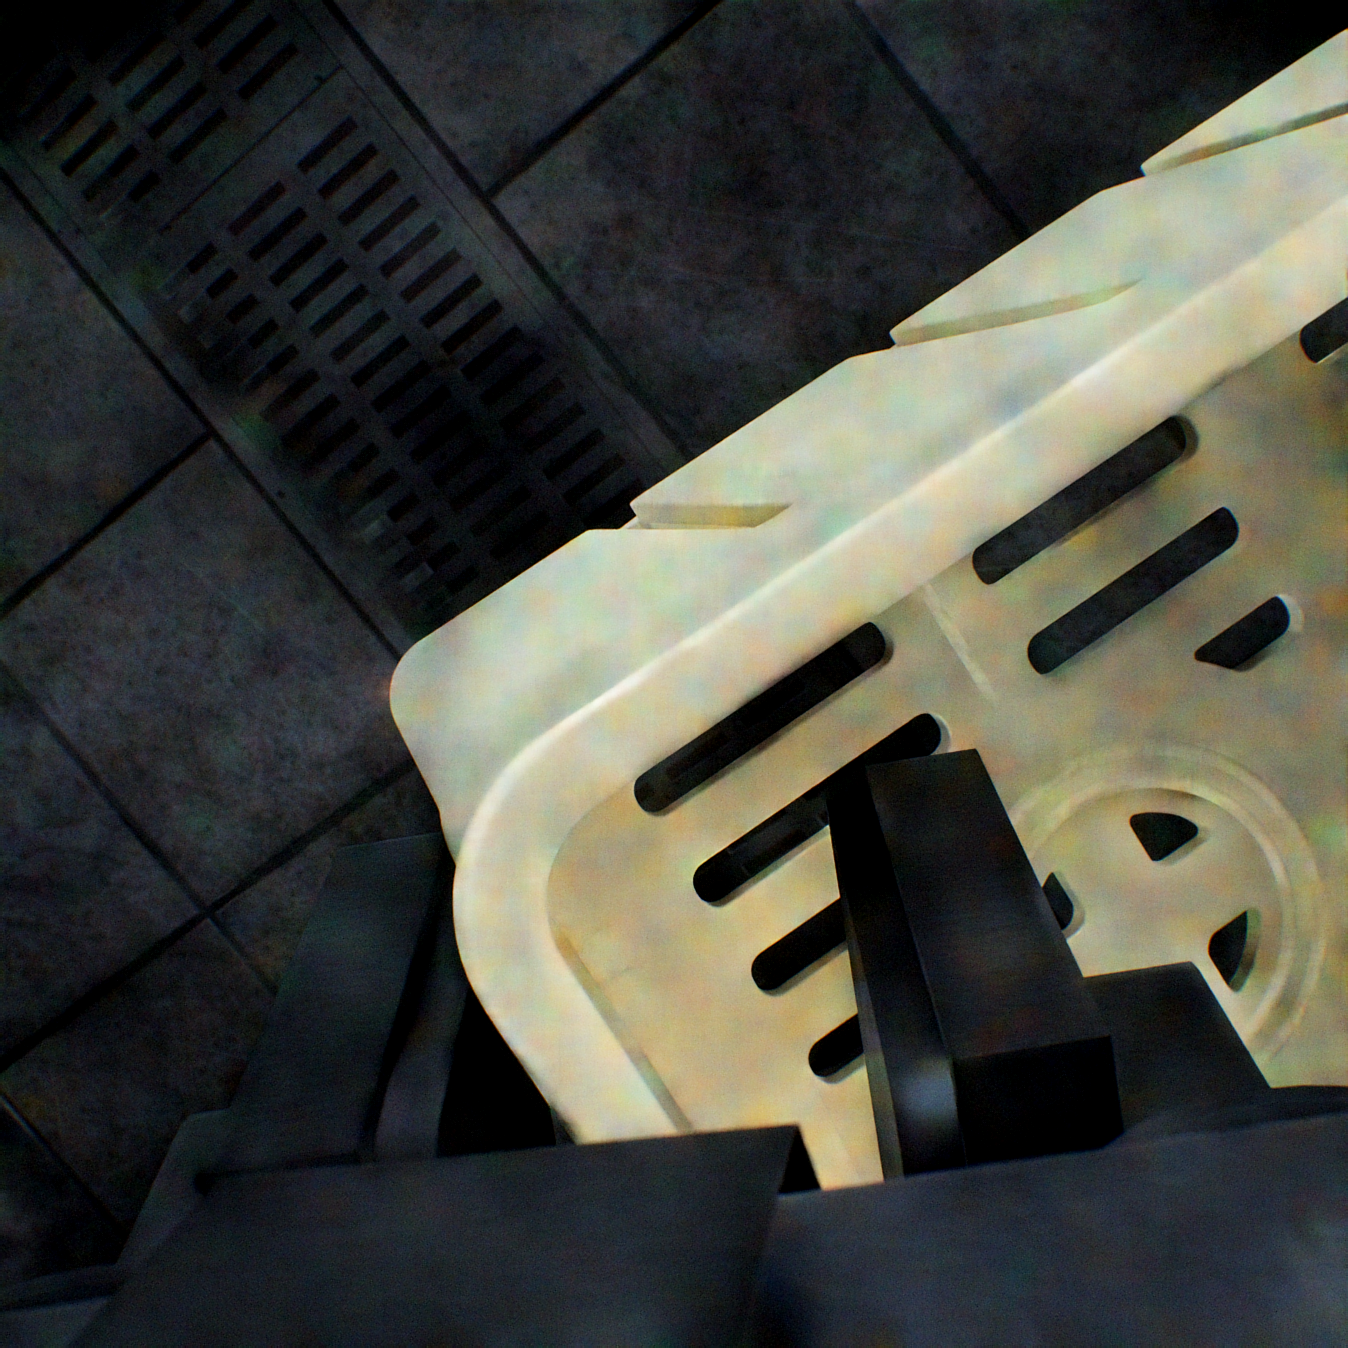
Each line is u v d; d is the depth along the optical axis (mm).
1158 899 184
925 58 1223
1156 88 1199
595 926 176
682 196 1279
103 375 1403
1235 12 1178
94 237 1376
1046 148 1223
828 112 1245
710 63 1252
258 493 1404
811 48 1236
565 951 107
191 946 1522
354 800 1457
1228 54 1185
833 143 1249
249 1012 1528
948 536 93
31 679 1486
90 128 1354
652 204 1285
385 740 1436
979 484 93
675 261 1292
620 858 176
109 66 1339
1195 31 1185
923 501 93
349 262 1341
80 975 1551
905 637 179
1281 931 187
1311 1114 81
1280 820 186
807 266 1274
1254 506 183
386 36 1291
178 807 1490
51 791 1509
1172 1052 101
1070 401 94
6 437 1433
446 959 105
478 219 1312
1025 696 181
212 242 1358
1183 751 184
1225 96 1192
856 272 1269
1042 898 96
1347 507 185
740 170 1266
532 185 1298
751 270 1283
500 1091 106
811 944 1409
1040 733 181
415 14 1283
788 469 143
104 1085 1577
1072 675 182
